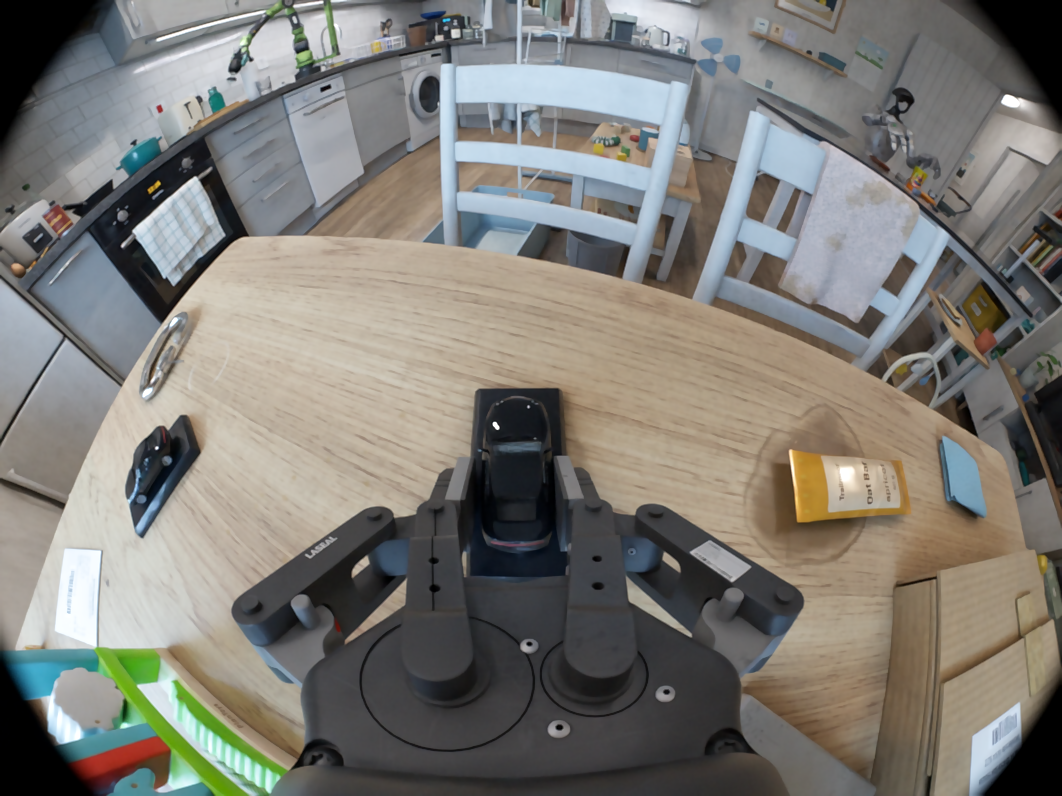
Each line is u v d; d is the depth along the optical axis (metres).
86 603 0.071
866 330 1.315
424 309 0.211
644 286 0.226
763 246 0.355
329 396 0.177
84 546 0.094
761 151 0.266
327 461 0.158
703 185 1.956
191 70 0.557
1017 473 0.518
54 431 0.351
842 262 0.308
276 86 1.117
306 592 0.060
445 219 0.539
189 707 0.060
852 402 0.183
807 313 0.392
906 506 0.131
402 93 1.665
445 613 0.054
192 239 0.800
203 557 0.121
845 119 1.471
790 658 0.106
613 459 0.163
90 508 0.111
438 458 0.162
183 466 0.142
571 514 0.108
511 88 0.352
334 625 0.060
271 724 0.081
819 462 0.145
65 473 0.390
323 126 1.260
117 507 0.120
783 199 0.901
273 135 1.007
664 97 0.304
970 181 1.306
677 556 0.082
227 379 0.183
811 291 0.348
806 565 0.131
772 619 0.054
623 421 0.174
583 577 0.067
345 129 1.421
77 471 0.443
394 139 1.883
